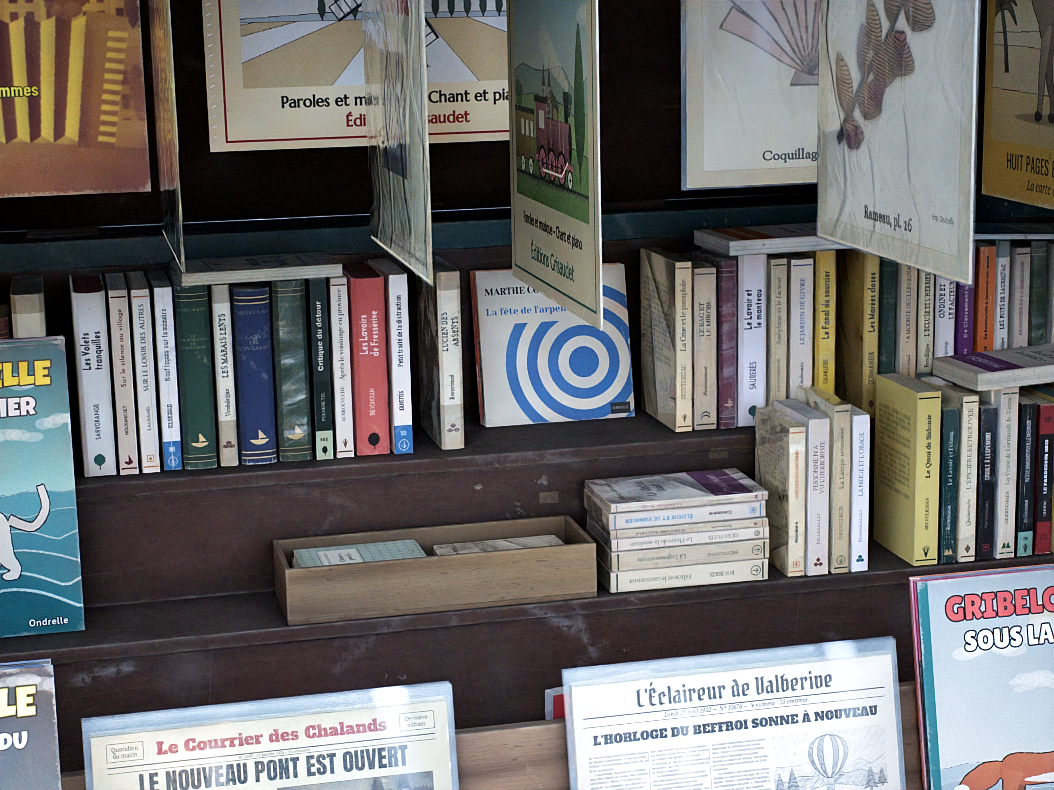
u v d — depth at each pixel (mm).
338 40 1658
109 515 2132
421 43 1205
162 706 2058
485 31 1685
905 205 1217
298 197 2283
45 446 2050
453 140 1697
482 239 2355
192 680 2060
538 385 2354
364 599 2083
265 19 1641
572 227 1444
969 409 2204
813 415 2186
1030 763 1780
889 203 1240
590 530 2226
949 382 2273
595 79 1357
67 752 2045
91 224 2266
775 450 2207
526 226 1585
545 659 2146
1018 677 1778
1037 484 2247
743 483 2202
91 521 2129
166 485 2134
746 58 1745
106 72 1620
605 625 2155
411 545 2169
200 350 2147
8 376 2038
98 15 1610
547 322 2358
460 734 1684
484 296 2342
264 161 2201
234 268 2153
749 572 2184
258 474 2155
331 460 2199
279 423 2189
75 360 2202
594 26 1350
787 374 2320
